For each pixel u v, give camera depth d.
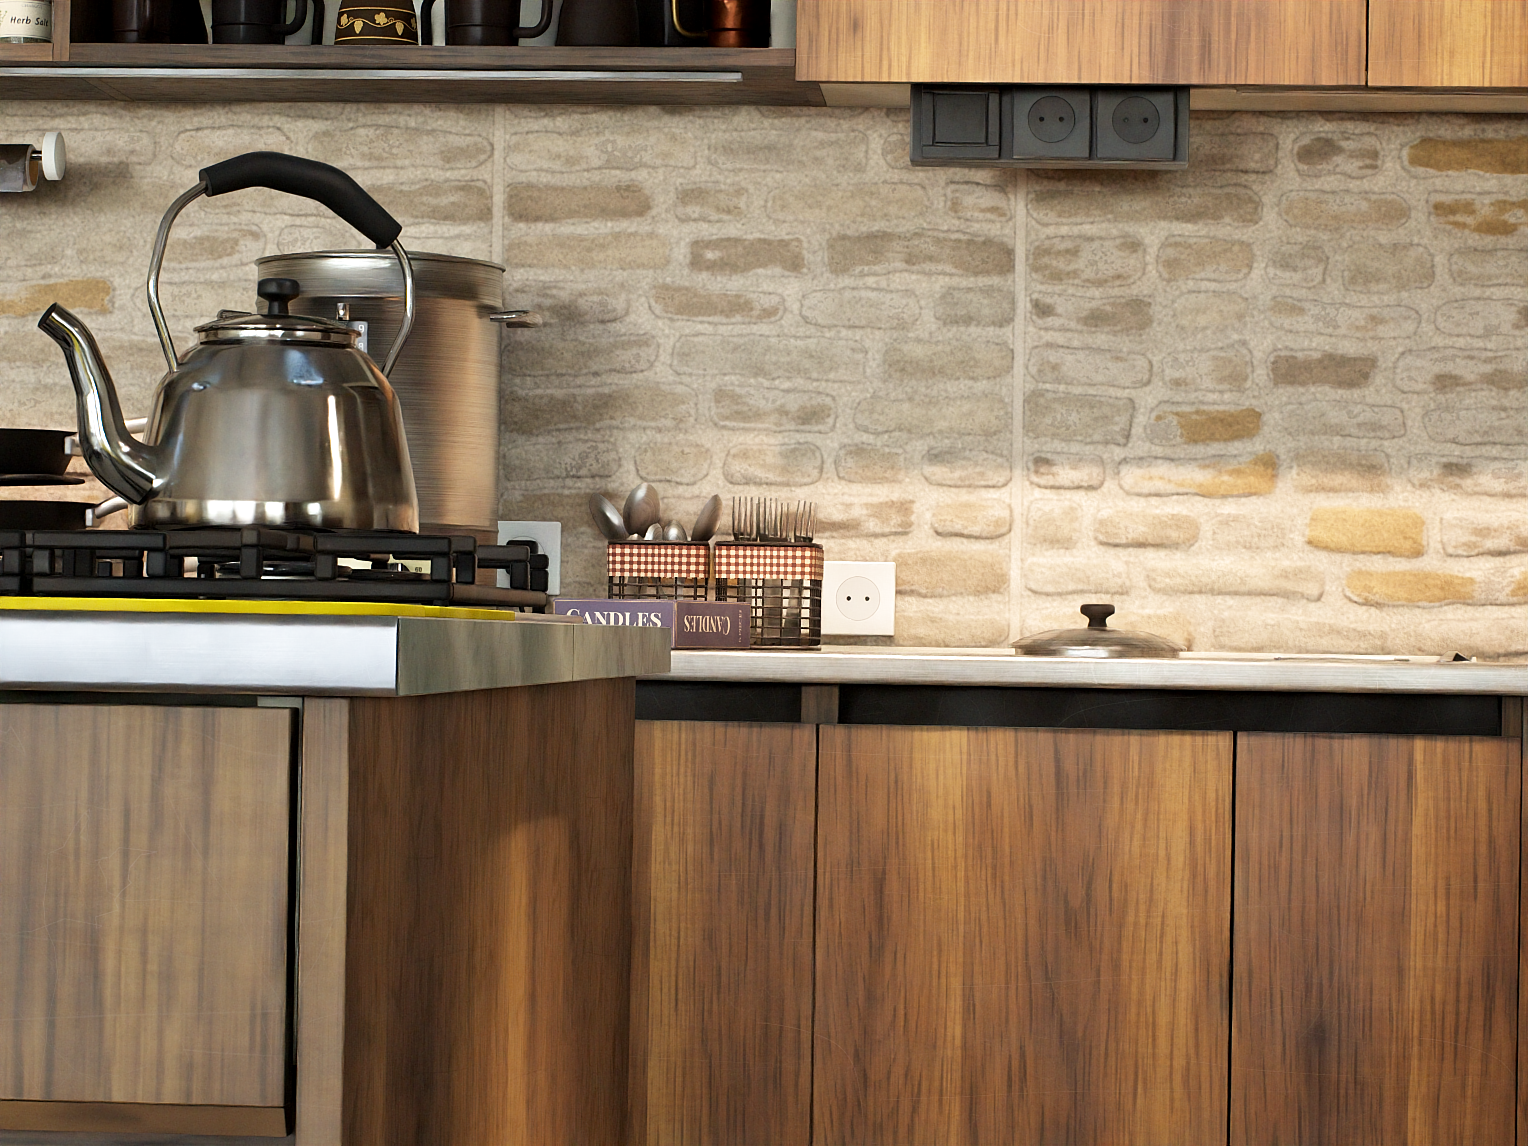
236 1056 1.478
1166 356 4.471
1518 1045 3.848
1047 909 3.878
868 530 4.488
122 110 4.555
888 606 4.471
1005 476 4.479
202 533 2.190
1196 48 4.132
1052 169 4.482
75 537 2.101
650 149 4.511
